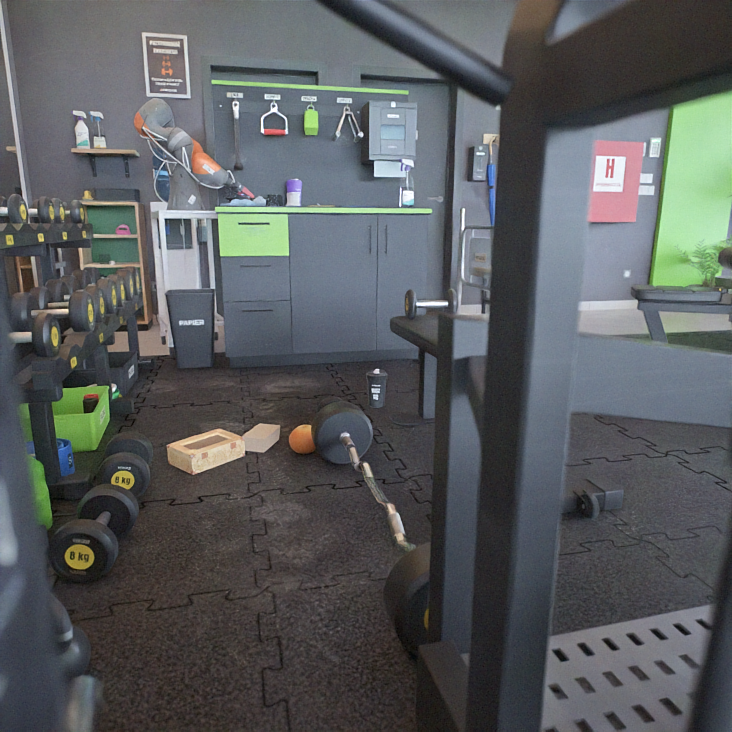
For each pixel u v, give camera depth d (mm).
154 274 4748
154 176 4311
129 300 2937
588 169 461
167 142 3166
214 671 1090
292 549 1500
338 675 1081
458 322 796
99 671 1089
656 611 1262
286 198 3602
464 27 4834
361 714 995
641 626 994
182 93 4477
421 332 2120
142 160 4530
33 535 244
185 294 3241
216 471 1971
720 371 936
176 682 1064
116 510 1514
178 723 976
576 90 402
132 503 1527
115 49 4315
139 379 3131
